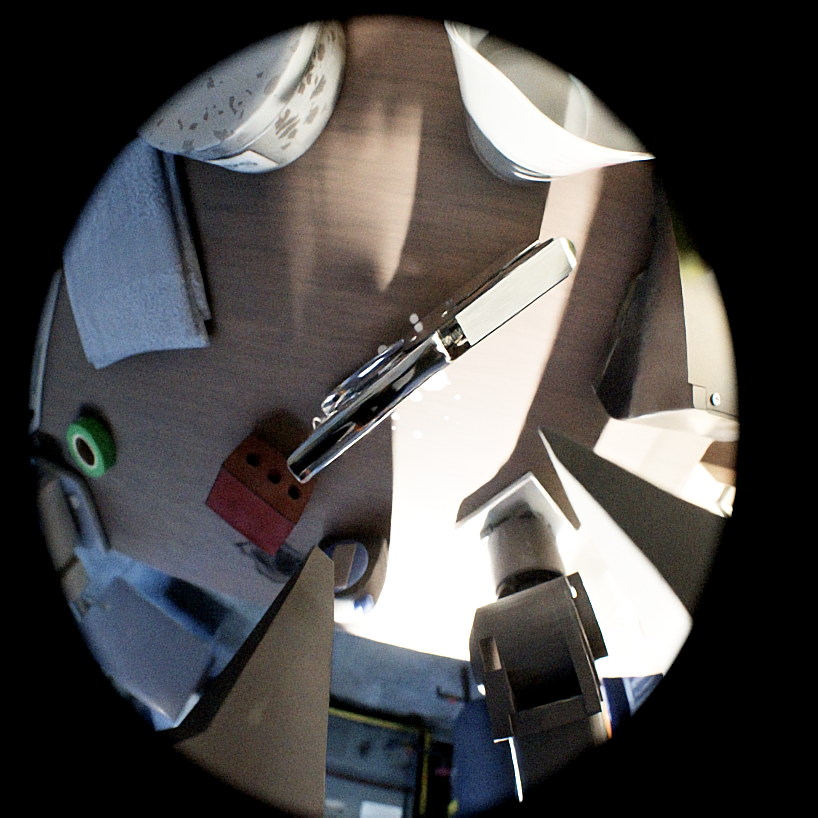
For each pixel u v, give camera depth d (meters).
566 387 0.230
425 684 2.016
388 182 0.196
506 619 0.178
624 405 0.181
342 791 1.743
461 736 1.336
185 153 0.141
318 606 0.097
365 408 0.168
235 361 0.263
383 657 1.946
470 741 1.276
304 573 0.098
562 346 0.219
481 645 0.179
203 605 2.056
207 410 0.288
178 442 0.309
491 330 0.160
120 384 0.293
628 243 0.185
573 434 0.243
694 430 0.167
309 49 0.124
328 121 0.185
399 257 0.213
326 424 0.173
